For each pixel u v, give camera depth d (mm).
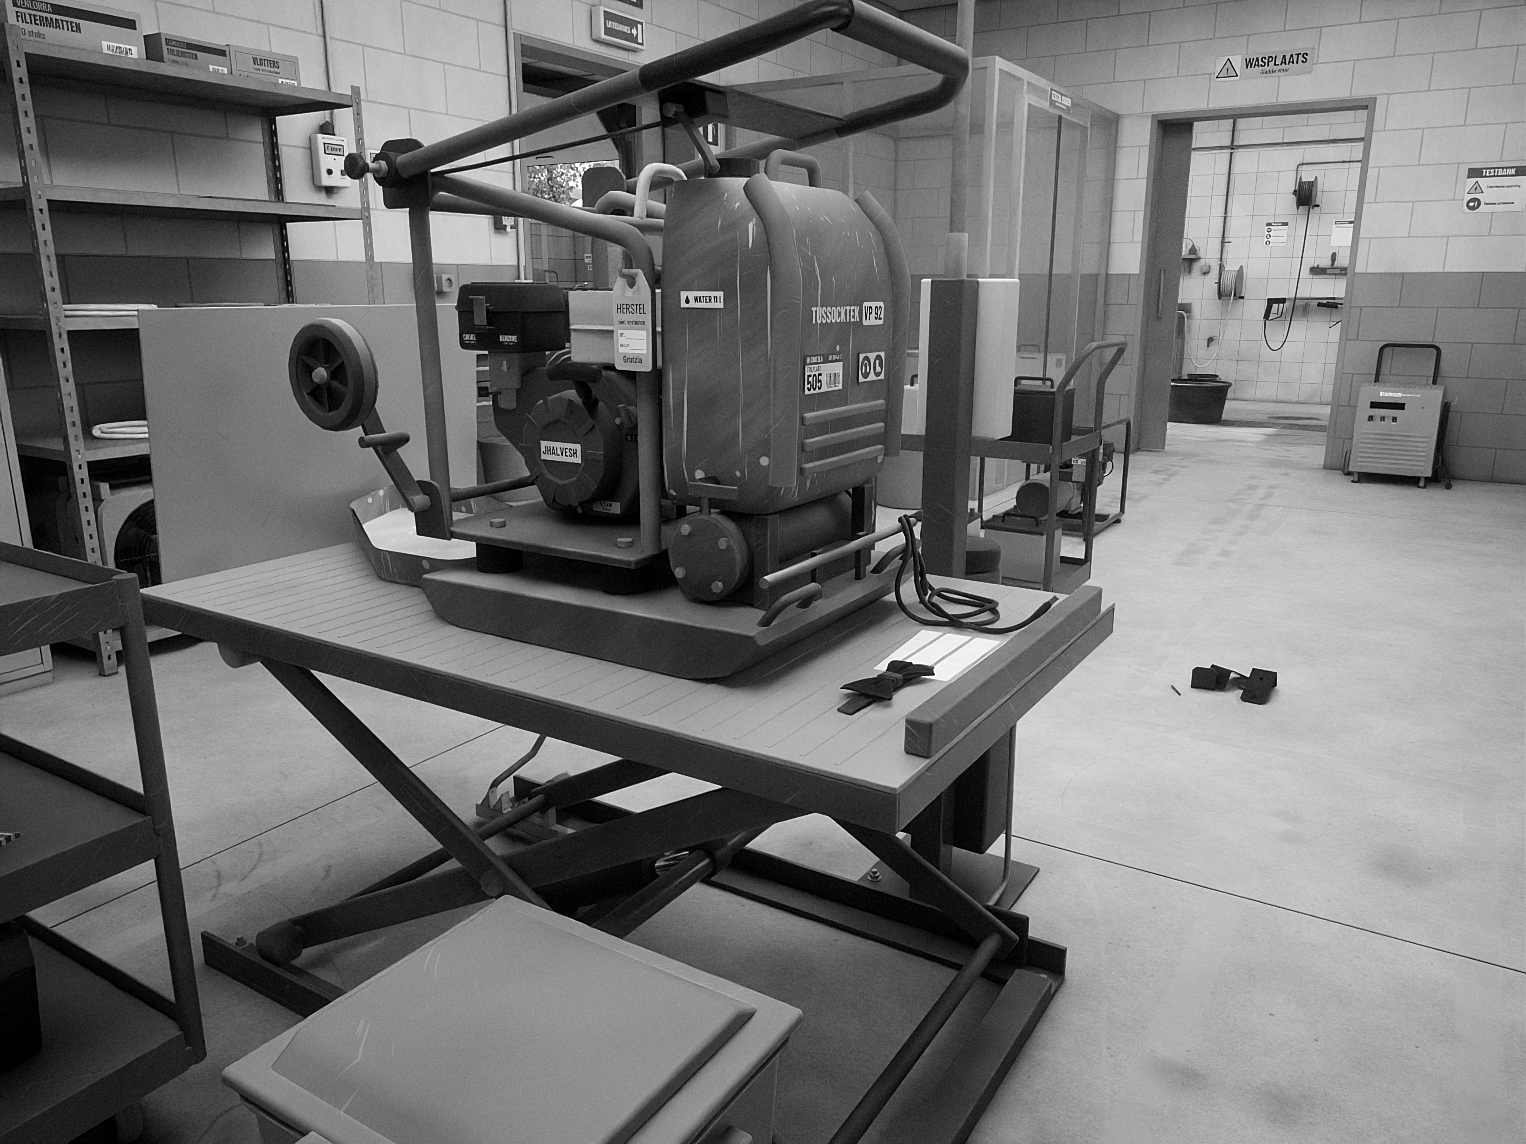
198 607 1614
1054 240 7555
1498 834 2303
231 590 1700
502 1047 830
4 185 3262
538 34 4957
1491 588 4195
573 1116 761
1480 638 3594
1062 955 1800
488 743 2749
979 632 1500
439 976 915
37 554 1401
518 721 1295
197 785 2514
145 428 3304
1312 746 2743
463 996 889
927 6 7648
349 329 1447
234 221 3873
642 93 1188
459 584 1495
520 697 1286
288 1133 795
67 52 2913
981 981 1811
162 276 3687
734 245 1233
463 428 2199
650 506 1380
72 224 3432
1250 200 10798
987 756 1962
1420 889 2091
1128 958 1874
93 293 3510
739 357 1257
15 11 2884
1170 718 2919
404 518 2010
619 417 1506
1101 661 3364
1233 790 2502
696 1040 838
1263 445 8003
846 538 1572
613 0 5336
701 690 1283
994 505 5772
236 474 1804
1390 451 6317
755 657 1290
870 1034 1681
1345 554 4726
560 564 1587
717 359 1273
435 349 1488
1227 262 11021
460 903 1564
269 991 1756
